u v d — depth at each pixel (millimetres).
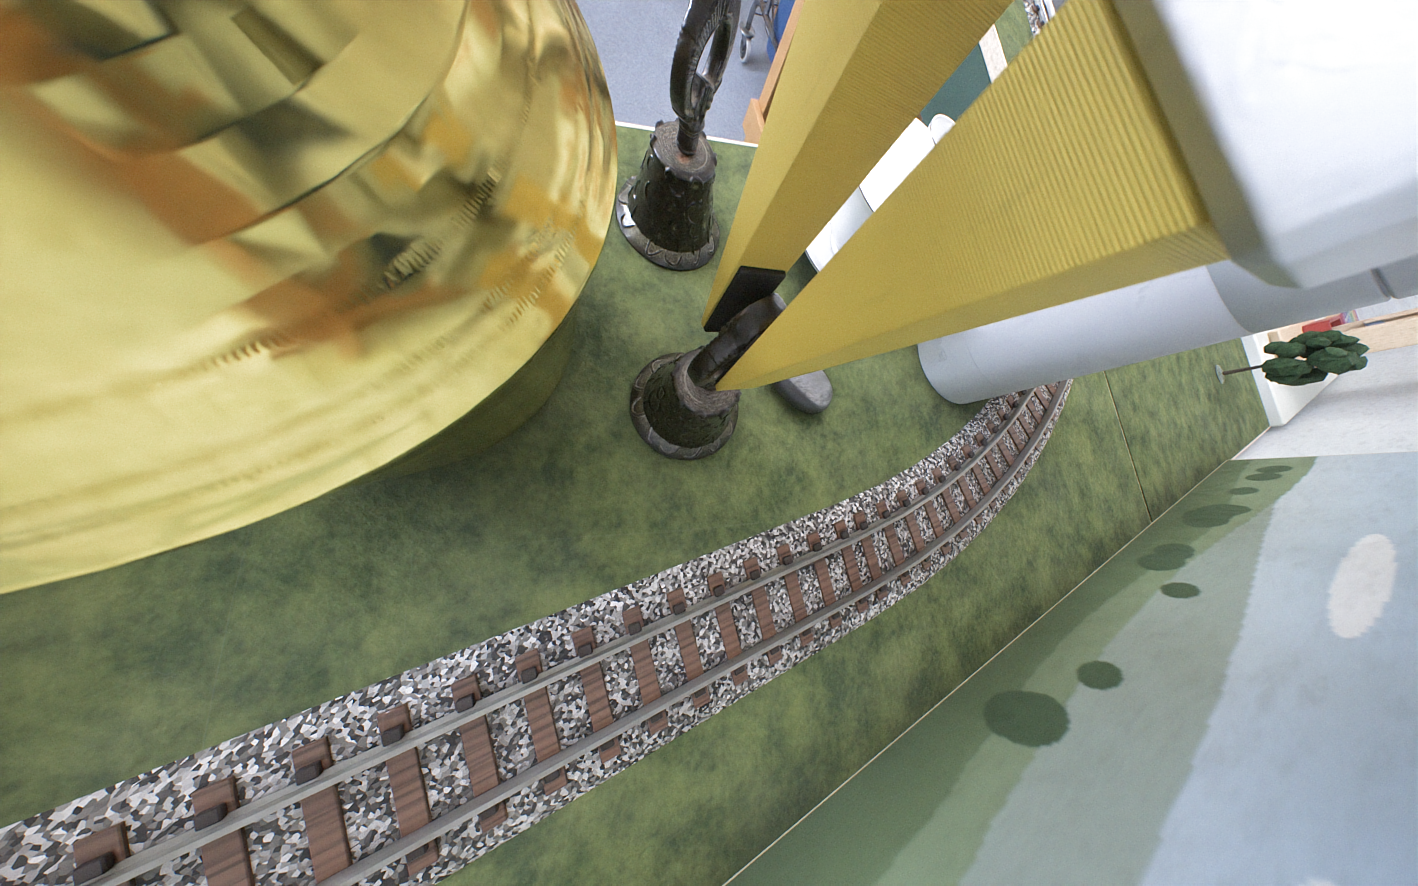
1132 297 163
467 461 148
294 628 122
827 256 240
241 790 110
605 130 73
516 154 55
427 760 128
